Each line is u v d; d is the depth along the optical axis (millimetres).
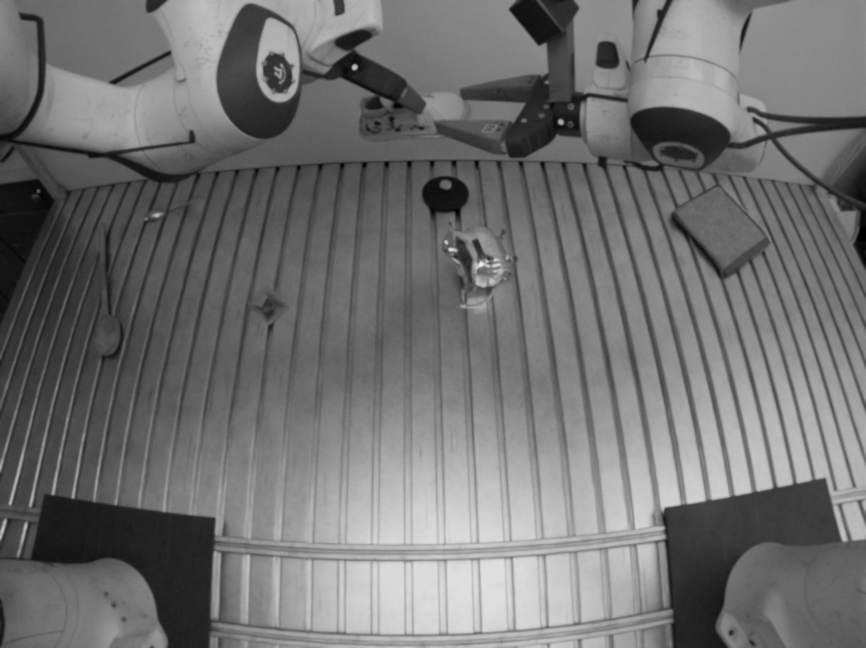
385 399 696
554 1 400
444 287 785
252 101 332
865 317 760
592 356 727
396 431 673
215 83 317
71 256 825
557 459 653
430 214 858
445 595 579
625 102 437
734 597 506
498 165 989
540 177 903
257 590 565
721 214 845
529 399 708
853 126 258
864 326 757
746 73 707
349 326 759
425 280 791
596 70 453
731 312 774
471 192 883
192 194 906
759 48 660
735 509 582
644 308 781
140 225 856
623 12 640
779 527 564
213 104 325
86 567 466
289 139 863
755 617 452
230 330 748
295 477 641
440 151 903
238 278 794
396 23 672
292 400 694
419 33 689
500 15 661
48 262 819
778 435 657
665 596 565
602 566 591
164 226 853
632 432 669
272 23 335
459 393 700
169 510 621
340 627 556
